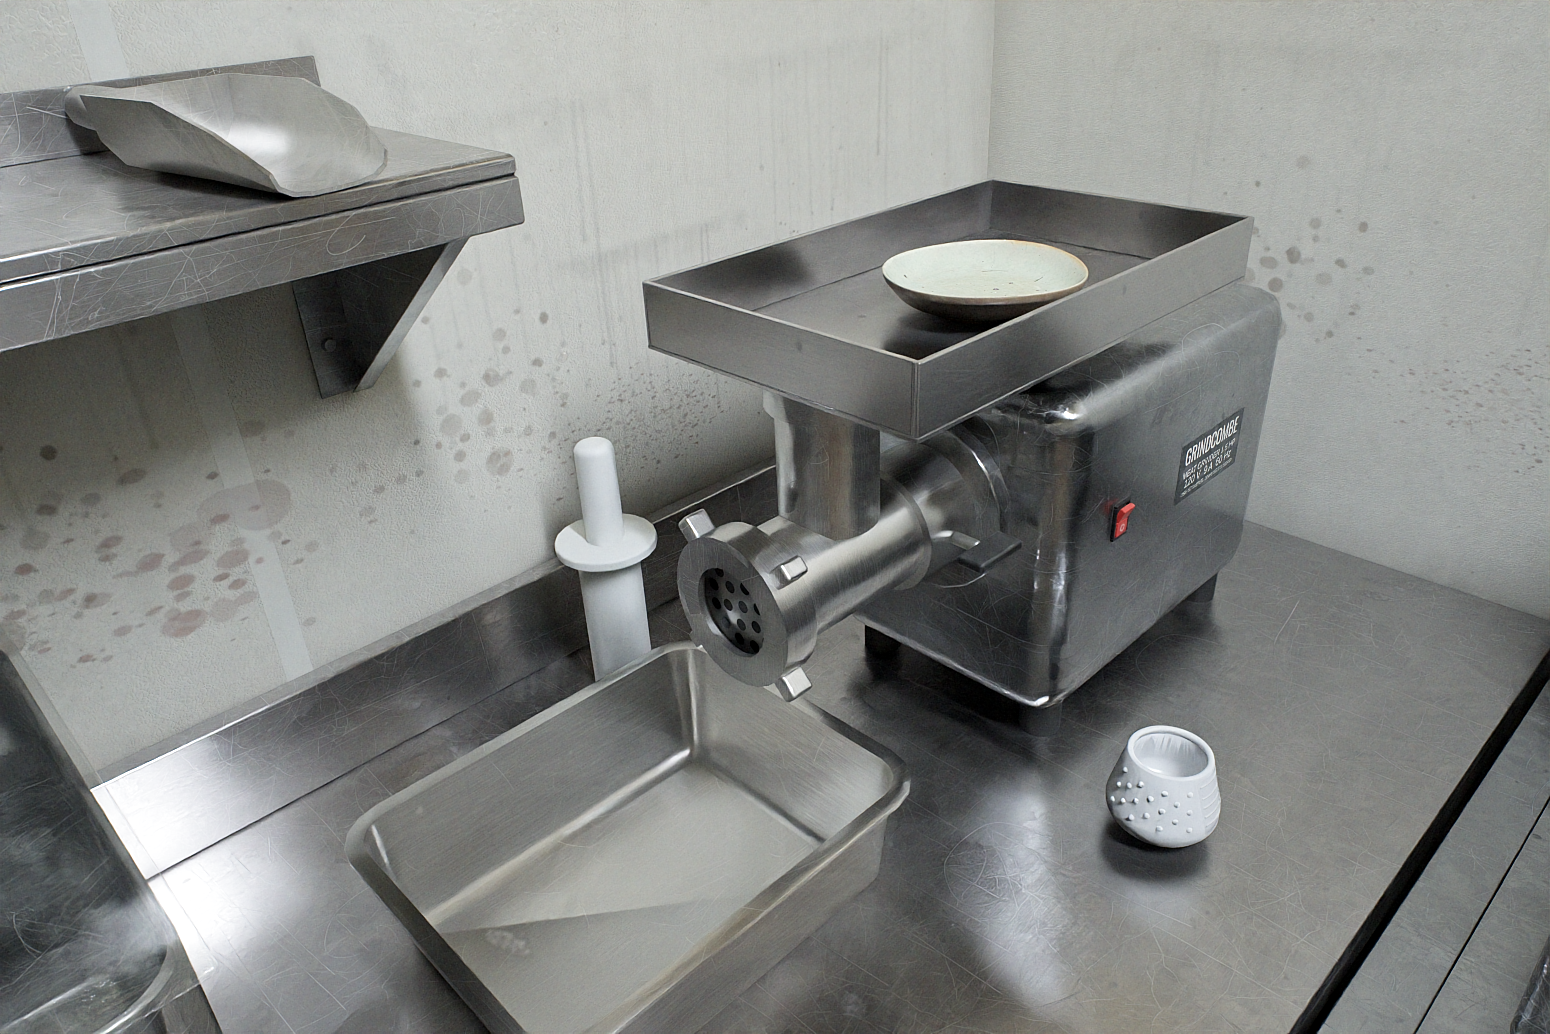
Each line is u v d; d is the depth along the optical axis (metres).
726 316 0.717
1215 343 0.901
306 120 0.611
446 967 0.644
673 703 0.925
